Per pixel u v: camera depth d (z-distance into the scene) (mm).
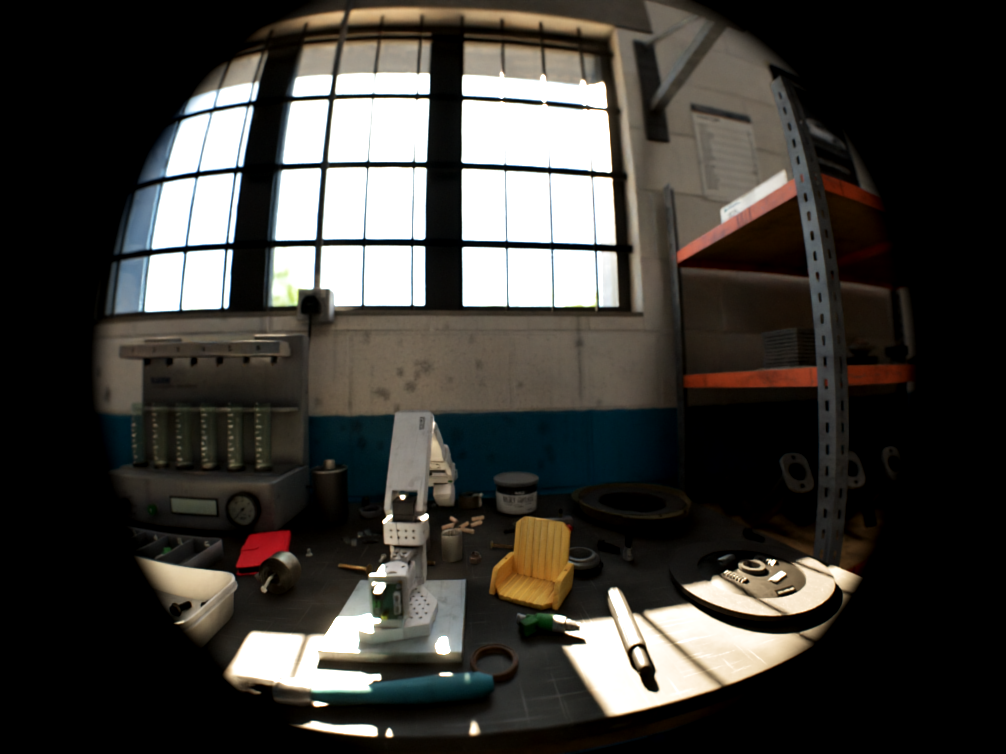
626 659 354
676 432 1070
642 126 1120
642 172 1106
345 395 967
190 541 552
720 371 1099
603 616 437
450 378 1002
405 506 458
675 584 485
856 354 758
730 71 1184
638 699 295
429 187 1099
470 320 1017
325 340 968
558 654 370
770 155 1177
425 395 991
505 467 1006
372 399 974
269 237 992
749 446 1099
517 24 1143
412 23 1118
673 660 344
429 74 1120
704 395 1088
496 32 1158
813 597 385
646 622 417
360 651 353
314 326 966
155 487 650
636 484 925
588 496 862
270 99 1019
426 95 1079
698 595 438
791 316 1145
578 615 442
